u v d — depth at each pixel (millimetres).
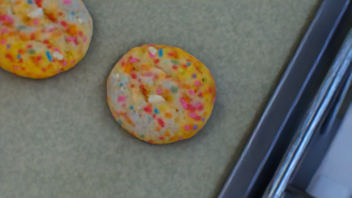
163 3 715
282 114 674
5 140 687
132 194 672
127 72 678
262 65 698
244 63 699
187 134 673
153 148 682
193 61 683
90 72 700
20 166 680
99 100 694
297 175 1034
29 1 696
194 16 711
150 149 682
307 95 751
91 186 675
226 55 702
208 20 710
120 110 674
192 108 670
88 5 716
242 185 660
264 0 714
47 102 694
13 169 680
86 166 679
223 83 695
